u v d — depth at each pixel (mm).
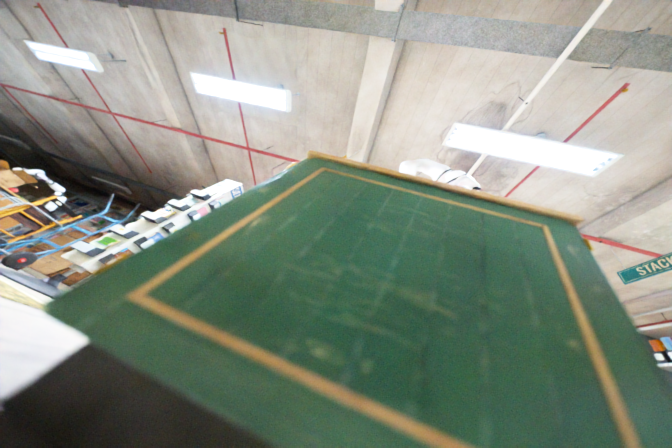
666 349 2009
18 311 664
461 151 2743
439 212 563
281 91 2500
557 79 1998
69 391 254
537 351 311
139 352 256
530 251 481
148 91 3882
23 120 6213
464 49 2071
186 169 5269
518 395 266
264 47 2681
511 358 299
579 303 381
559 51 1647
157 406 252
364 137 2757
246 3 2128
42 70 4202
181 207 2028
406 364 280
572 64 1901
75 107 4797
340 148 3332
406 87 2458
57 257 4625
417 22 1804
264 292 337
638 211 2333
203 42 2903
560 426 248
